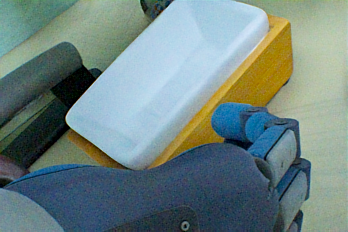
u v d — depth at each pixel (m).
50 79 0.505
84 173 0.203
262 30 0.390
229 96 0.385
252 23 0.387
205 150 0.223
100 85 0.439
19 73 0.511
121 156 0.376
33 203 0.187
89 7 0.644
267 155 0.236
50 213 0.191
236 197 0.217
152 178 0.210
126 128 0.439
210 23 0.437
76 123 0.423
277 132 0.254
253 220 0.223
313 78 0.407
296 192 0.254
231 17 0.414
